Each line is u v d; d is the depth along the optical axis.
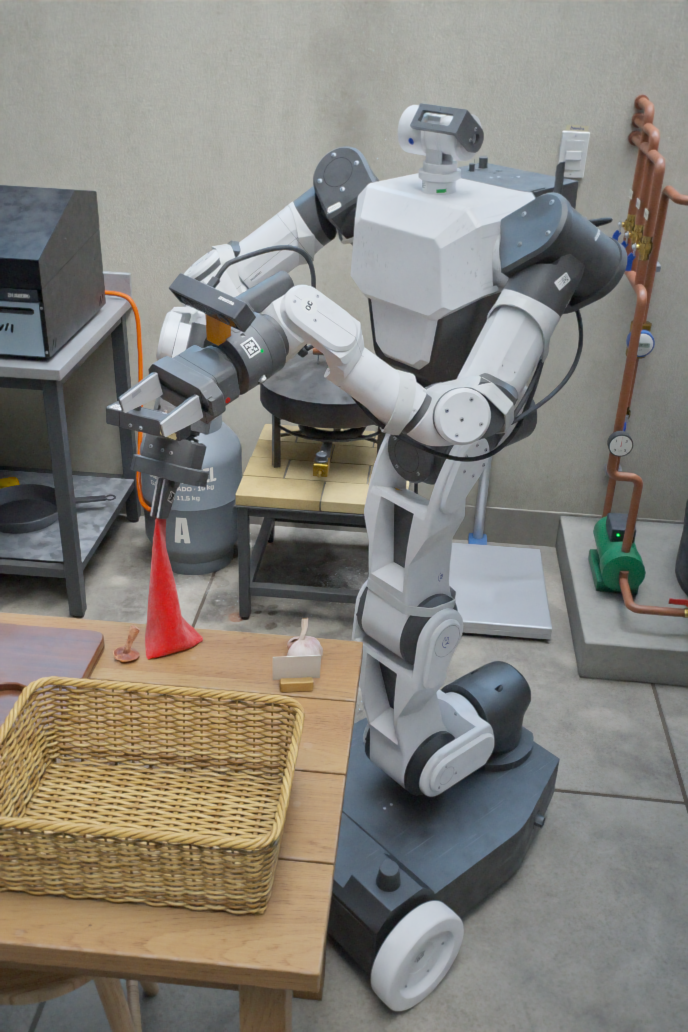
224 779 1.310
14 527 2.981
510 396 1.371
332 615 2.979
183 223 2.985
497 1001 1.890
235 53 2.752
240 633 1.594
